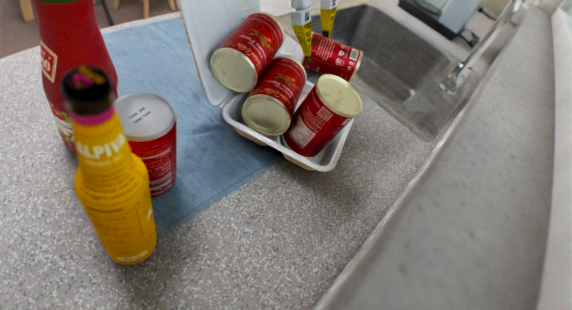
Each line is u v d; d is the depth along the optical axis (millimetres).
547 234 161
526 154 212
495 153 197
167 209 352
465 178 169
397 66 1060
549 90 335
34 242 281
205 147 426
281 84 423
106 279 285
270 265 349
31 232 286
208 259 331
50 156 345
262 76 444
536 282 135
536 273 139
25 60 423
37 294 254
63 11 229
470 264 131
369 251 143
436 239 134
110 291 280
